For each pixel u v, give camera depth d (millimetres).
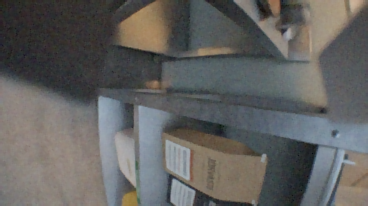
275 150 607
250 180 349
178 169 460
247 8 239
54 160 654
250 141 686
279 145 595
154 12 690
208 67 824
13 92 488
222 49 682
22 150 533
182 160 444
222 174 361
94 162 820
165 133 490
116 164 800
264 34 323
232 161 351
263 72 630
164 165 516
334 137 146
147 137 470
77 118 734
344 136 138
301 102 530
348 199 252
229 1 208
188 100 310
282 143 586
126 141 674
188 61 916
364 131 120
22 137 533
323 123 157
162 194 543
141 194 475
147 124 464
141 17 648
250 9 248
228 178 359
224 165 357
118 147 752
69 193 711
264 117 212
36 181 579
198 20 847
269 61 608
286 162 573
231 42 722
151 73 1033
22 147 533
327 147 156
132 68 930
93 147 811
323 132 157
